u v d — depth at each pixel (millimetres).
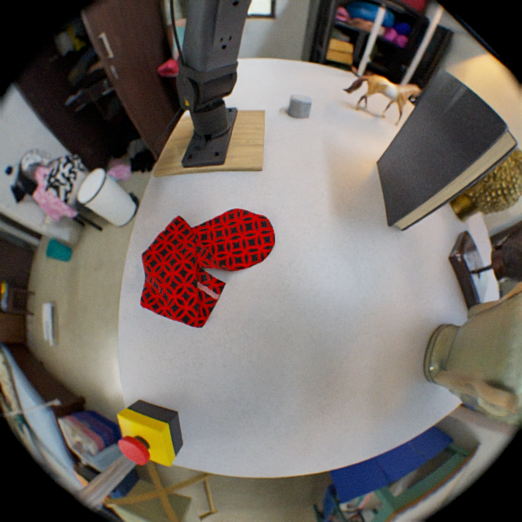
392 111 385
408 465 216
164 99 927
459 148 85
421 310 202
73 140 679
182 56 99
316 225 235
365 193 256
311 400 170
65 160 552
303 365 184
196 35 71
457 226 255
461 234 235
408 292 211
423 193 157
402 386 169
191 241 215
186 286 198
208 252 204
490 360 55
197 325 184
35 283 868
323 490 504
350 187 257
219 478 564
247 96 341
